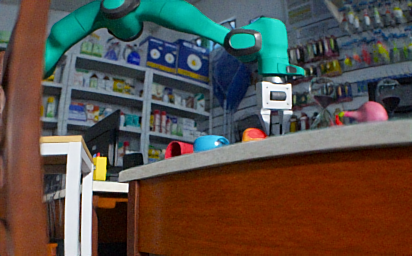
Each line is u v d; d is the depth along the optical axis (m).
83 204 1.180
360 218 0.599
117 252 1.752
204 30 0.960
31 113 0.324
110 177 2.241
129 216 1.214
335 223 0.640
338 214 0.634
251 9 2.987
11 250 0.332
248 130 0.924
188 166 0.944
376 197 0.572
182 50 3.167
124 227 1.769
